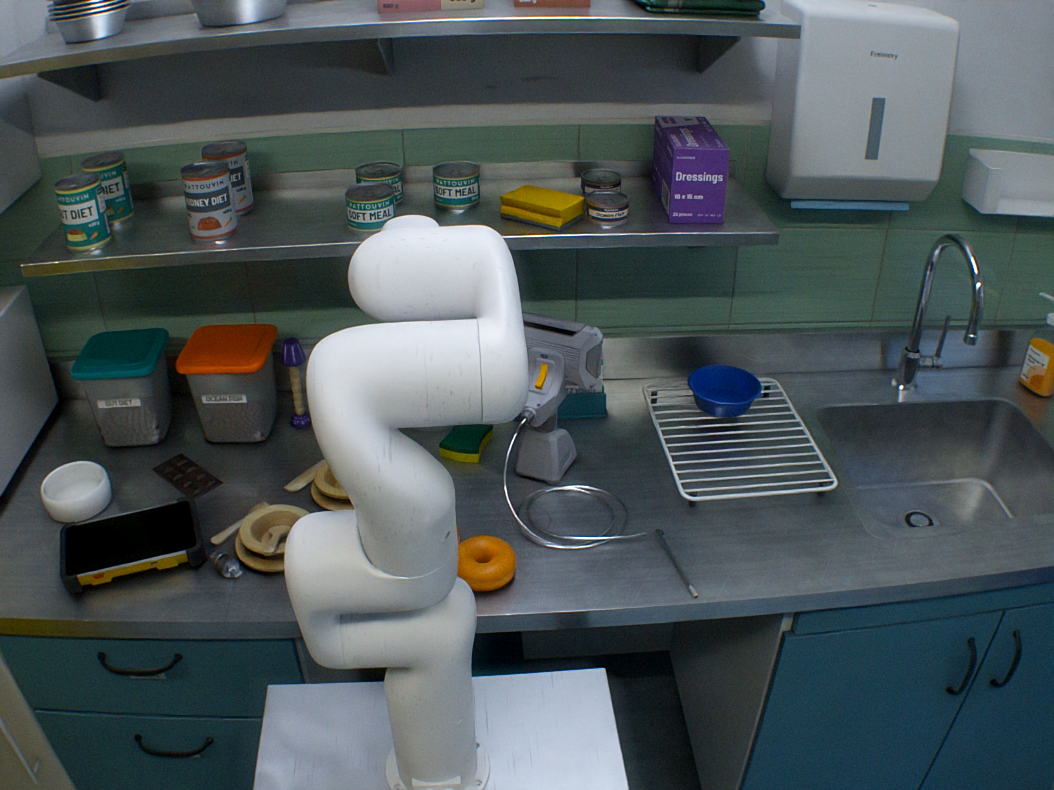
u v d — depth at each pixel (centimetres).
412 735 94.5
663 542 135.5
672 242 135.7
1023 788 169.6
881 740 151.5
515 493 147.1
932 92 137.6
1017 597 134.3
